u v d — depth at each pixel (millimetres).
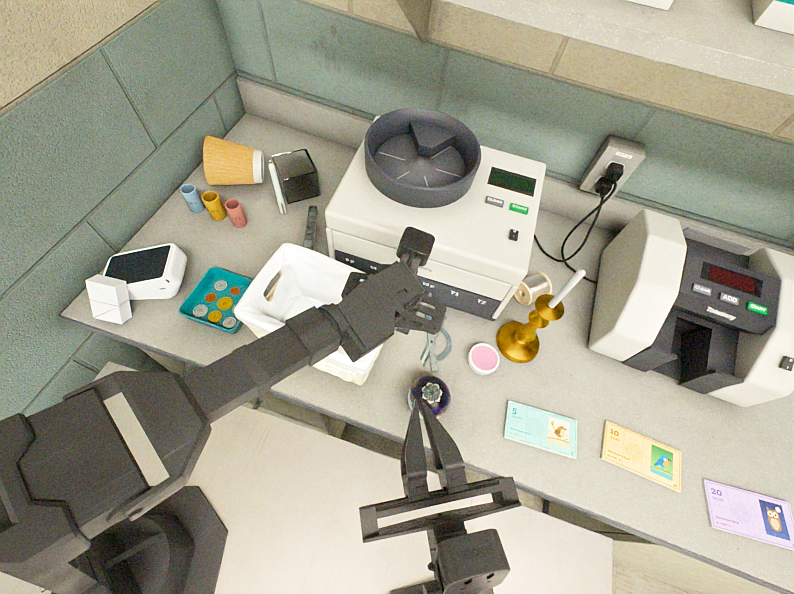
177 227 851
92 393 301
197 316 752
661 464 711
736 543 669
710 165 795
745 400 751
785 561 664
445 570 274
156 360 1013
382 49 810
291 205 915
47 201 649
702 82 686
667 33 437
